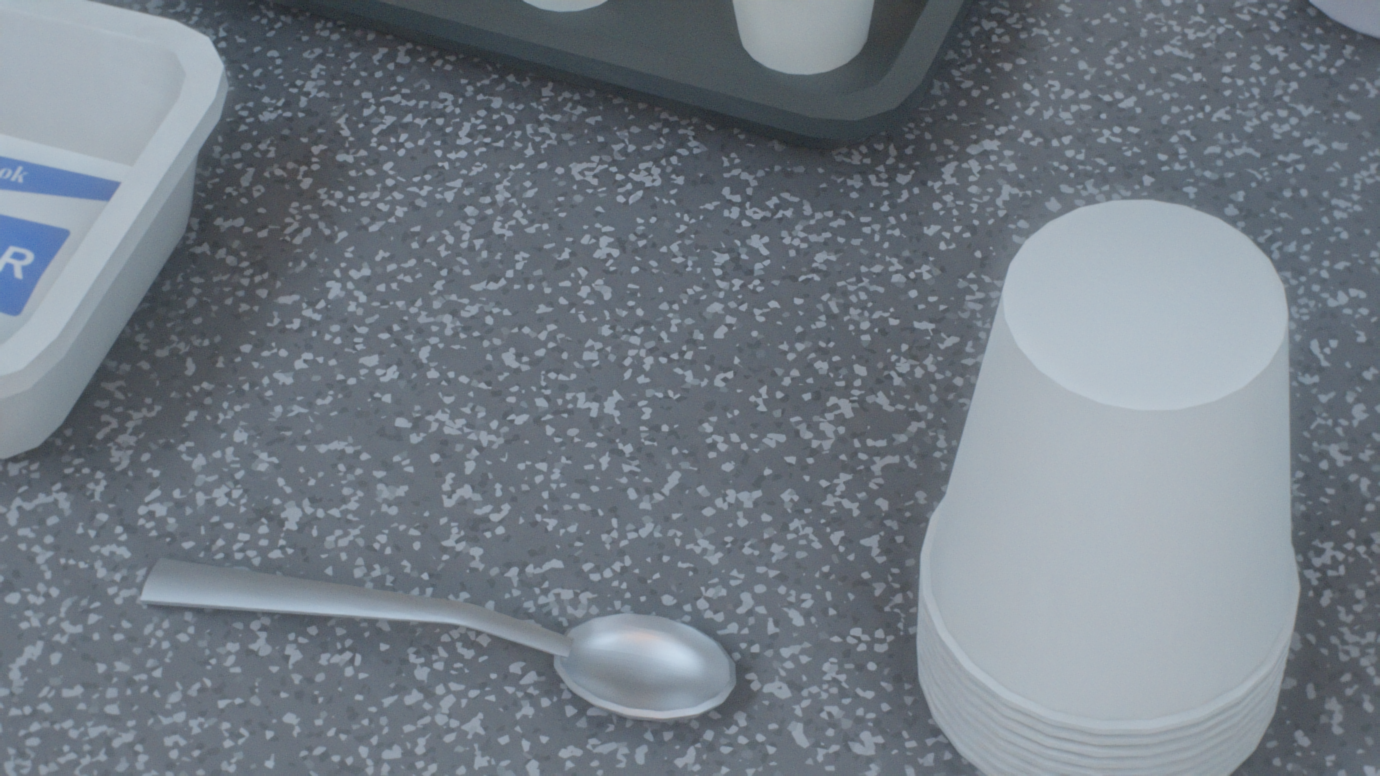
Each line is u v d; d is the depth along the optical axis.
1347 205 0.716
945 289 0.703
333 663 0.637
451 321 0.702
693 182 0.730
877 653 0.633
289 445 0.679
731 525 0.658
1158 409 0.520
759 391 0.684
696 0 0.770
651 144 0.740
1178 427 0.523
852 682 0.628
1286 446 0.557
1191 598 0.556
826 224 0.719
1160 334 0.530
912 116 0.743
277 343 0.700
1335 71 0.748
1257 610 0.573
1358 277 0.701
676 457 0.672
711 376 0.688
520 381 0.689
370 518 0.663
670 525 0.659
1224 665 0.576
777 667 0.632
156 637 0.643
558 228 0.722
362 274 0.714
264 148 0.744
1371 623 0.633
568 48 0.721
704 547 0.654
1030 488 0.546
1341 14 0.751
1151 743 0.582
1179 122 0.738
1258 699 0.593
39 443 0.675
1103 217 0.549
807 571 0.649
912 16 0.759
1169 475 0.531
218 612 0.647
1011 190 0.724
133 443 0.681
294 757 0.621
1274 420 0.540
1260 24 0.761
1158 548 0.544
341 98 0.756
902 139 0.738
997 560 0.565
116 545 0.661
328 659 0.638
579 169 0.735
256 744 0.624
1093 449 0.529
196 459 0.677
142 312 0.708
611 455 0.673
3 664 0.640
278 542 0.660
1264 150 0.730
